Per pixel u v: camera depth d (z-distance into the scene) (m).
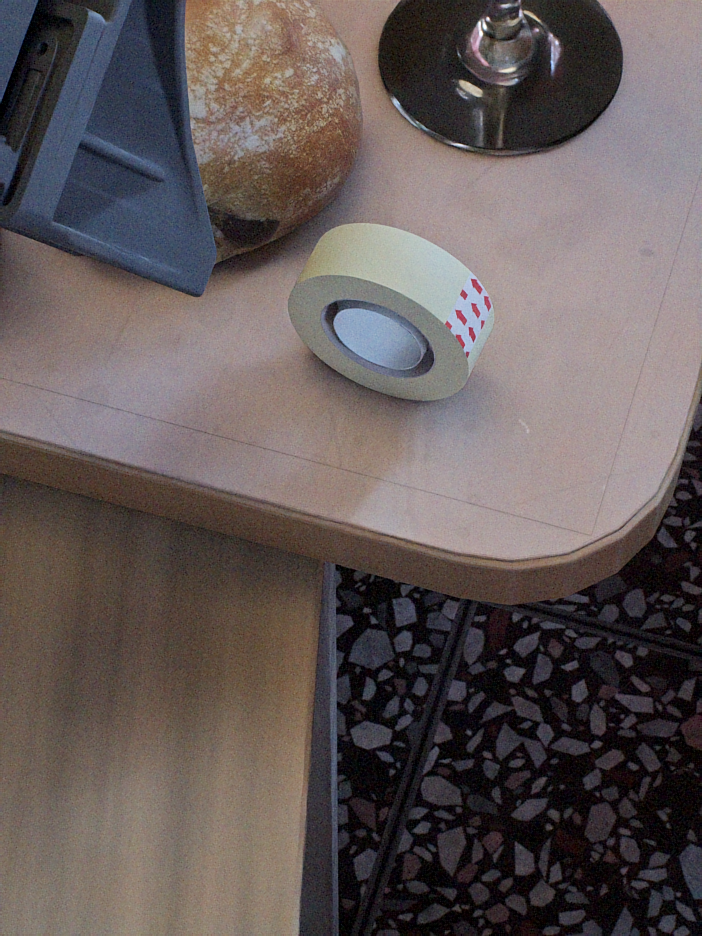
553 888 1.446
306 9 0.752
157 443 0.725
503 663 1.520
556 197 0.769
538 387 0.734
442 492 0.716
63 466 0.731
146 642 0.737
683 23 0.804
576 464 0.721
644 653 1.523
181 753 0.719
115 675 0.731
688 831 1.464
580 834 1.463
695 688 1.511
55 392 0.733
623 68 0.795
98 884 0.698
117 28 0.558
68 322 0.746
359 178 0.773
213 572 0.749
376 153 0.778
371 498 0.715
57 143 0.555
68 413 0.730
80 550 0.753
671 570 1.553
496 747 1.491
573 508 0.714
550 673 1.516
